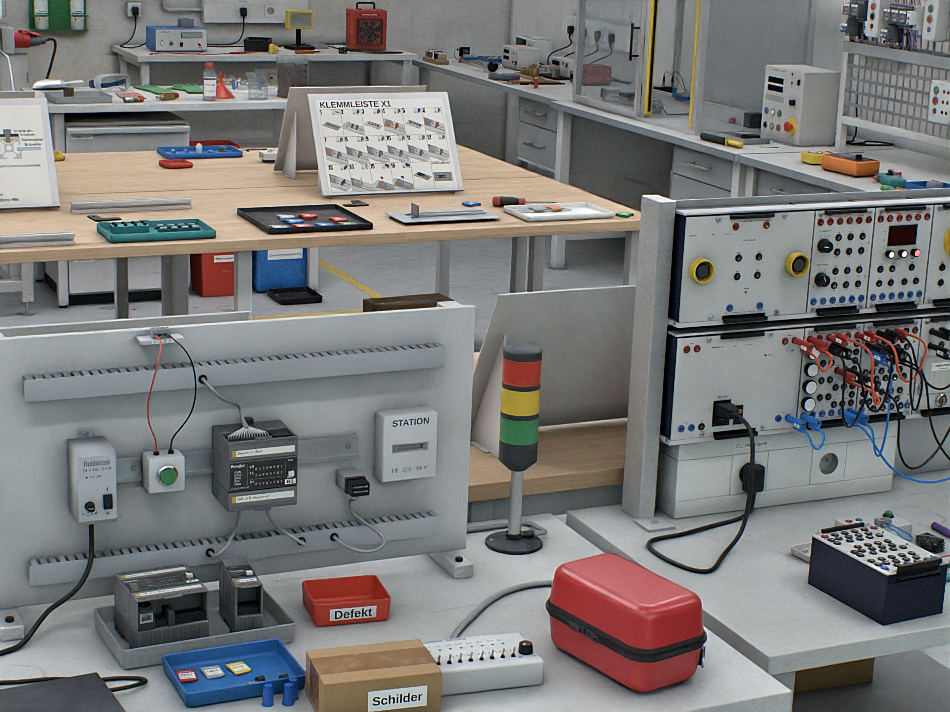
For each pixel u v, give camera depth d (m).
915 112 7.167
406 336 2.548
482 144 10.628
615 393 3.150
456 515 2.660
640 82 7.703
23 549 2.389
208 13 9.666
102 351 2.364
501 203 5.236
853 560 2.555
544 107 8.575
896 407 2.827
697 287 2.778
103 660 2.305
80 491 2.330
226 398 2.456
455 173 5.448
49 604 2.471
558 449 3.039
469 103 10.524
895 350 2.848
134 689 2.227
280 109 8.055
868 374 2.966
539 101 8.504
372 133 5.368
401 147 5.396
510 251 8.835
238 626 2.359
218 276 7.643
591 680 2.303
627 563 2.376
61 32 9.427
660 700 2.255
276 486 2.433
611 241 9.180
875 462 3.048
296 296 7.715
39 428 2.355
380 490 2.595
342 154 5.313
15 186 4.902
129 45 9.553
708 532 2.847
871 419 2.984
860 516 2.854
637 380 2.851
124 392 2.363
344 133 5.332
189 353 2.417
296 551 2.531
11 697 2.135
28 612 2.442
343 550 2.595
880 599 2.511
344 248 8.750
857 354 2.943
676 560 2.724
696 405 2.835
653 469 2.869
